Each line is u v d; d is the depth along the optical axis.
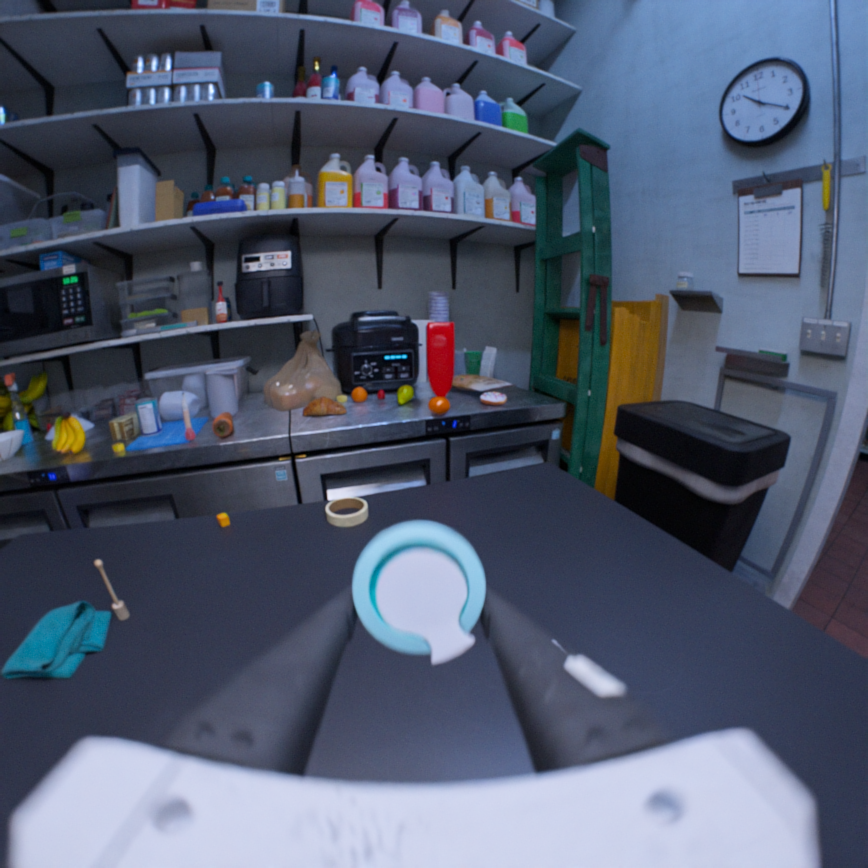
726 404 1.112
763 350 0.893
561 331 1.552
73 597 0.429
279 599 0.510
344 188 1.236
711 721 0.270
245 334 1.548
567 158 1.139
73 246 0.905
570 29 1.218
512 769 0.266
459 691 0.365
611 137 1.302
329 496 1.050
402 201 1.324
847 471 0.697
